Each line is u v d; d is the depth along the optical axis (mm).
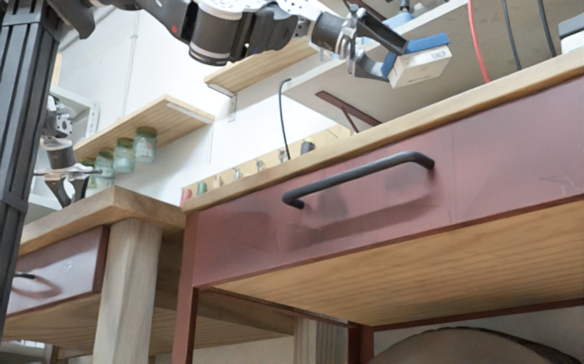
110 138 2280
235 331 1437
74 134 2905
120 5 1076
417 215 822
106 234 1206
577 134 703
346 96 1440
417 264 968
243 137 2001
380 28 1057
